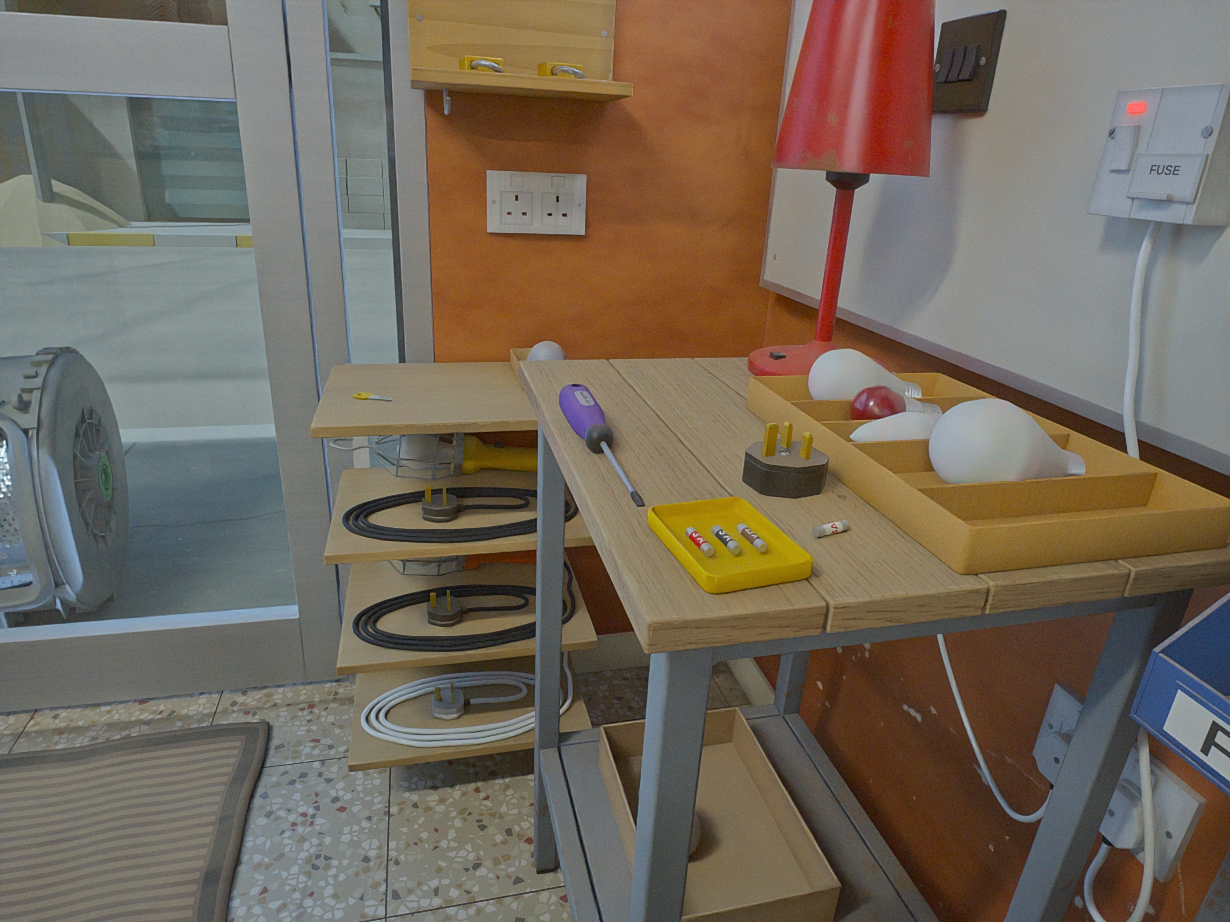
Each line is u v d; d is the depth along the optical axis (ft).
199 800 3.610
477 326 3.786
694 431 2.018
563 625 3.625
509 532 3.263
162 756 3.854
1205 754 1.116
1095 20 1.893
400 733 3.625
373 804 3.689
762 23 3.575
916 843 3.021
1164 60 1.721
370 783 3.812
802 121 2.206
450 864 3.398
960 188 2.412
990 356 2.320
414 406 3.122
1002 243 2.248
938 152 2.506
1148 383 1.807
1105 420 1.922
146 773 3.754
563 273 3.791
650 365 2.646
